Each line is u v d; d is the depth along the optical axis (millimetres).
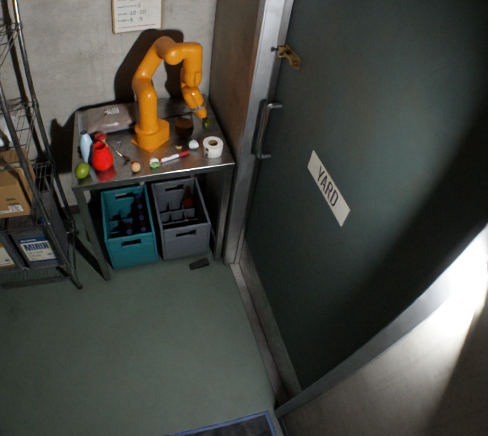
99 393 1561
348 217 958
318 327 1230
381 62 707
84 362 1653
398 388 672
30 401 1446
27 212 1454
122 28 1438
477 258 450
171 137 1621
